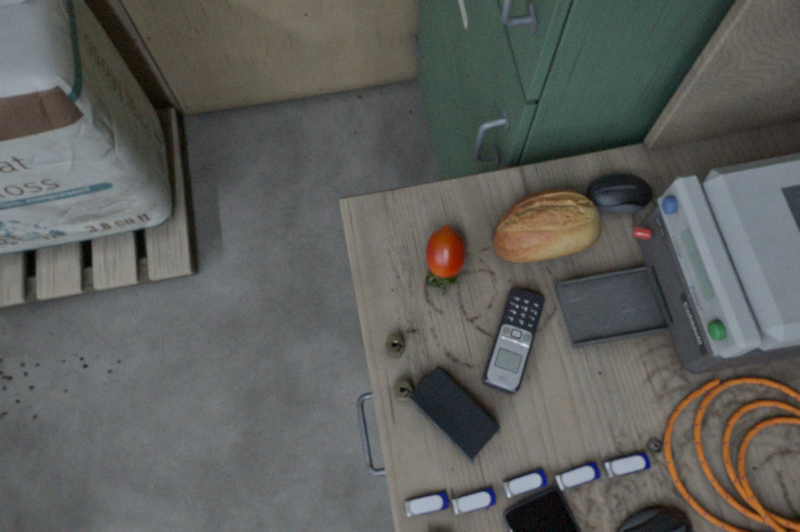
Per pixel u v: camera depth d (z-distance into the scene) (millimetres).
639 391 885
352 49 1891
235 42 1785
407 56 1965
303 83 1988
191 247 1886
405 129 2013
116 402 1742
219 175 1962
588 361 899
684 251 816
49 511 1658
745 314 749
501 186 988
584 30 808
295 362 1773
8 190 1471
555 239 880
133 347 1790
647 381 890
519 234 891
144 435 1714
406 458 857
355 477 1675
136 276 1764
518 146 1041
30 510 1660
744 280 765
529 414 875
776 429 870
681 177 808
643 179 971
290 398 1741
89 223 1668
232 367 1770
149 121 1709
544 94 917
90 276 1783
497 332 891
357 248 955
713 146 1007
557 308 924
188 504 1658
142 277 1807
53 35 1277
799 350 830
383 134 2007
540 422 872
